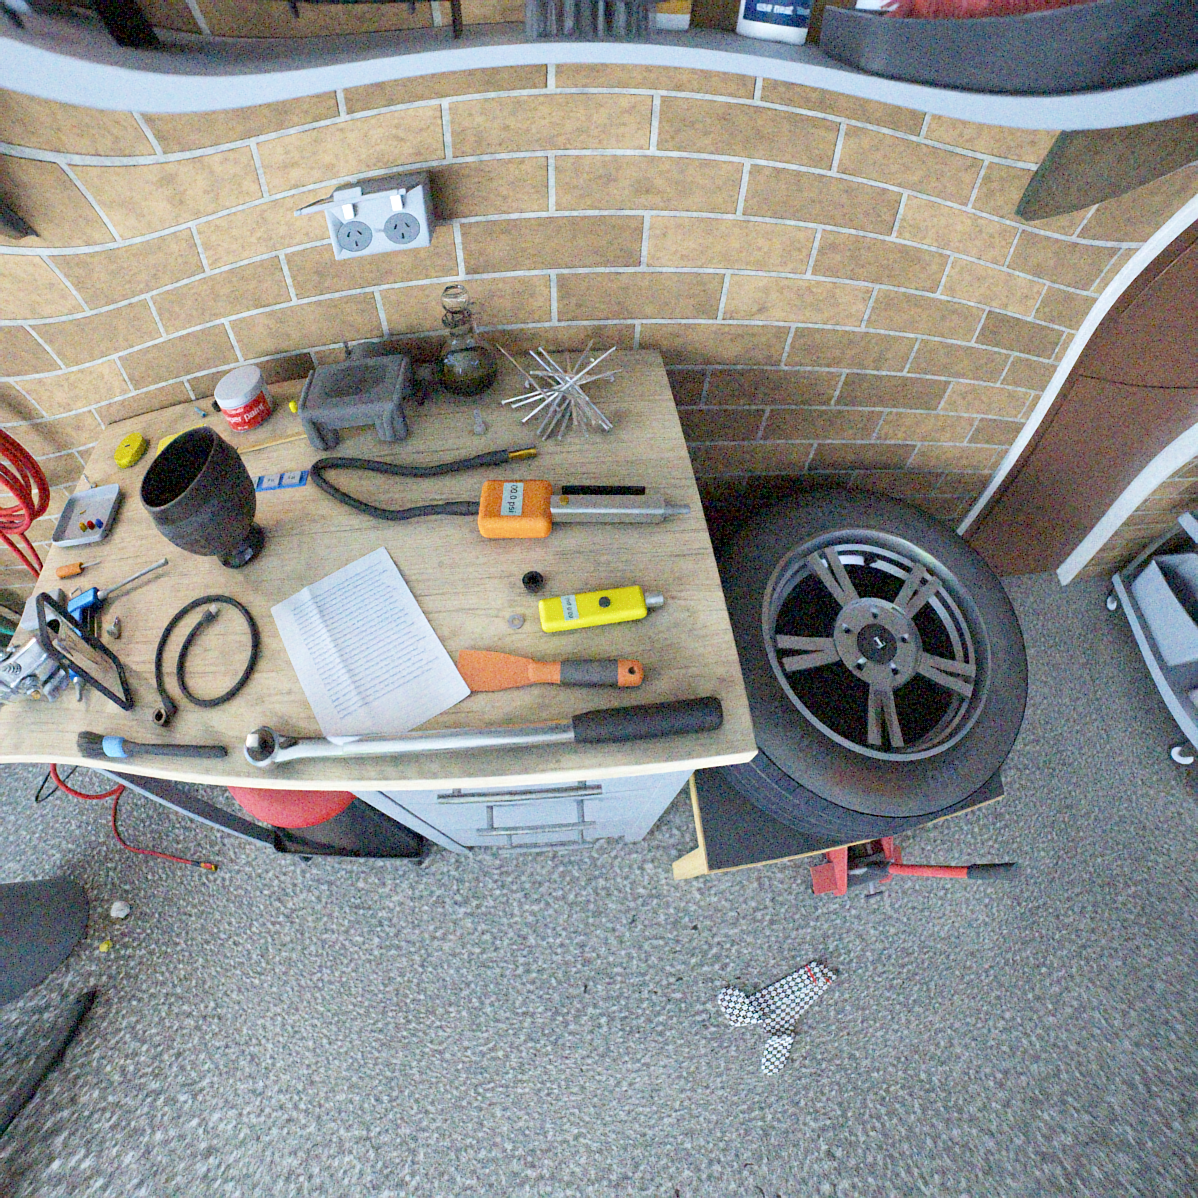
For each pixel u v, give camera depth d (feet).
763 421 3.275
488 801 1.862
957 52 1.028
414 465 2.326
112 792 3.313
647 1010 3.584
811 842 2.974
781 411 3.215
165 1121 2.872
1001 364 2.902
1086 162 1.667
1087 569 5.503
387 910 3.923
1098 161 1.632
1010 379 3.004
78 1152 2.846
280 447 2.383
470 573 2.062
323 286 2.250
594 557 2.110
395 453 2.361
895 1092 3.033
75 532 2.110
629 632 1.957
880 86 1.070
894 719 2.775
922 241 2.238
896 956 3.699
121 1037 3.075
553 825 2.569
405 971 3.664
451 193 1.991
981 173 1.861
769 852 2.950
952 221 2.111
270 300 2.241
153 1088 2.946
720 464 3.565
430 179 1.920
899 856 3.974
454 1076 3.173
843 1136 2.899
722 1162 2.827
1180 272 2.406
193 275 1.997
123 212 1.654
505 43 1.002
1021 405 3.201
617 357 2.719
